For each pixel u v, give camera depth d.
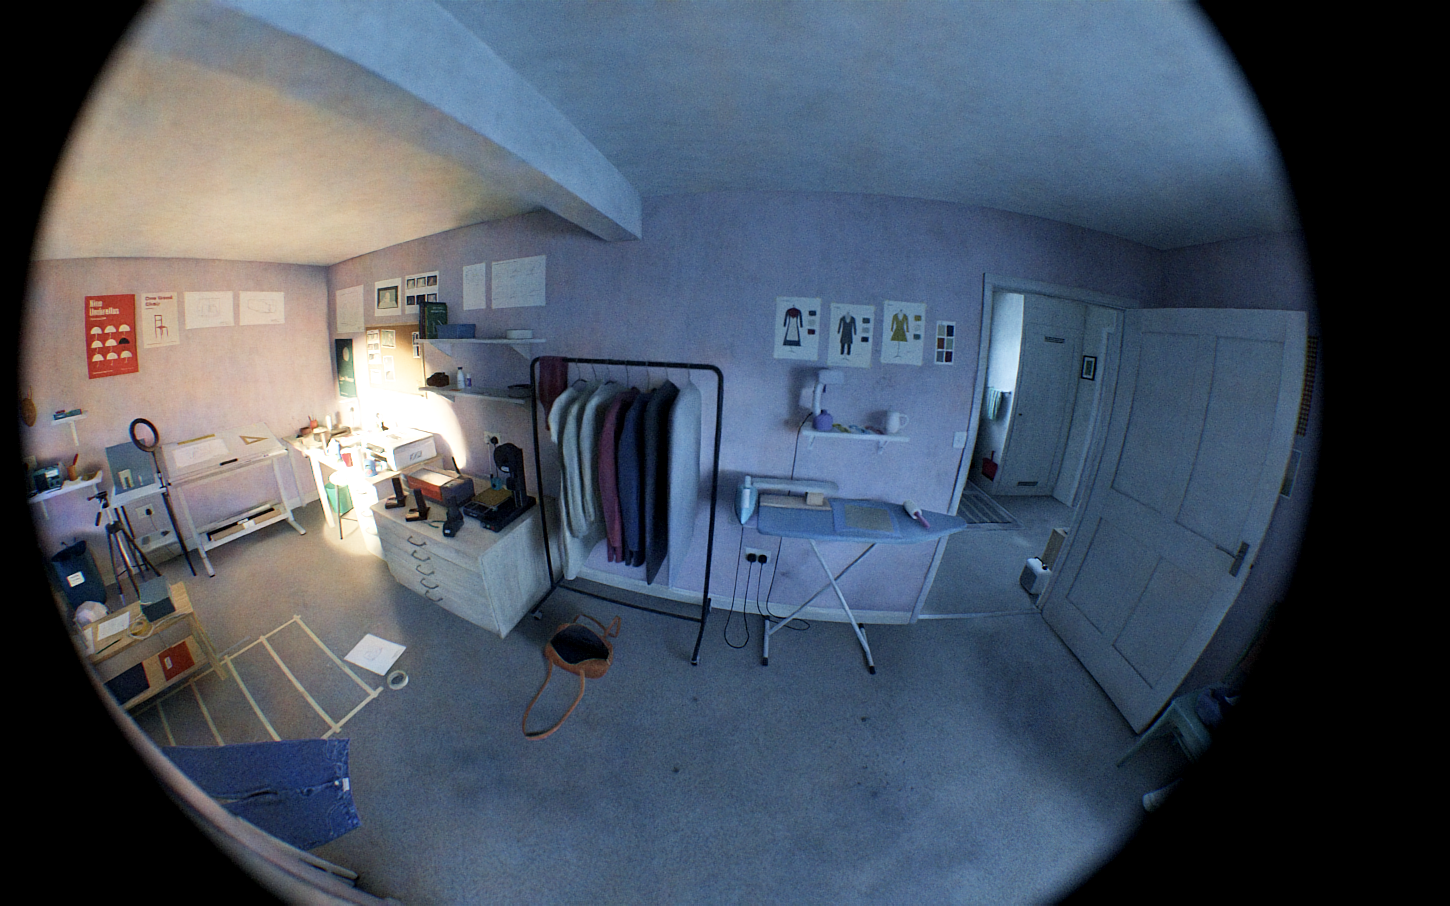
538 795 0.763
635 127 0.994
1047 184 0.846
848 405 1.544
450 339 1.852
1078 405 2.536
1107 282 1.043
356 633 1.288
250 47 0.184
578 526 1.442
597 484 1.445
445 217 1.756
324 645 1.131
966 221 1.252
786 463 1.666
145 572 0.798
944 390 1.405
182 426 1.317
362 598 1.548
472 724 1.004
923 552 1.528
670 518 1.298
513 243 1.887
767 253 1.539
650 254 1.686
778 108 0.843
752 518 1.756
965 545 2.243
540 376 1.621
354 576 1.708
